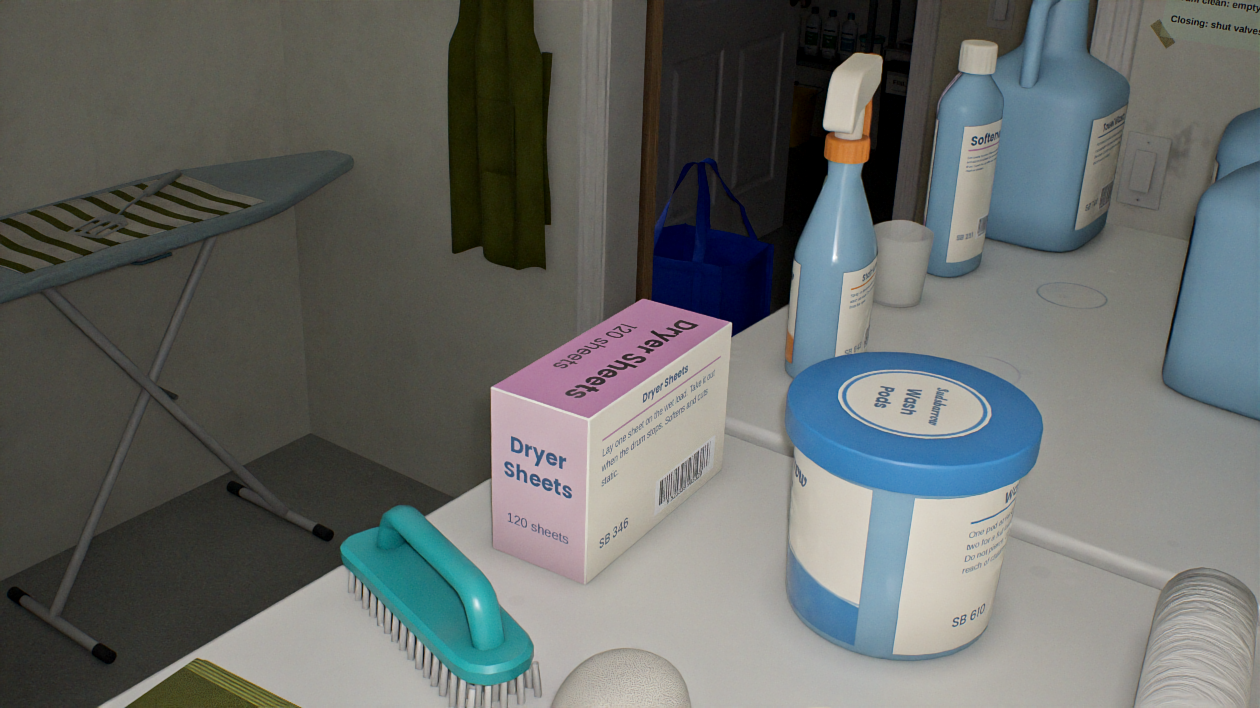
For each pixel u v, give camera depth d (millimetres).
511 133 2883
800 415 741
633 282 3011
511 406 802
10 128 2770
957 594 744
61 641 2855
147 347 3210
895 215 3857
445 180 3107
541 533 825
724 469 956
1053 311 1247
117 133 2983
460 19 2862
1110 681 750
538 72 2793
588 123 2781
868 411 747
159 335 3229
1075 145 1343
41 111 2817
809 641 776
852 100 996
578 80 2757
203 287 3299
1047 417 1048
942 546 725
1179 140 2101
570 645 765
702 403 899
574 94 2798
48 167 2867
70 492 3140
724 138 4874
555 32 2776
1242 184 1030
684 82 4552
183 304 2951
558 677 739
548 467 802
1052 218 1377
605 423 790
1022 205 1388
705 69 4642
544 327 3067
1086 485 952
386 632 768
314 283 3520
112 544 3201
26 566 3093
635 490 846
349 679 731
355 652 752
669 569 839
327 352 3581
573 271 2959
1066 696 737
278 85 3318
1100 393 1090
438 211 3153
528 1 2746
